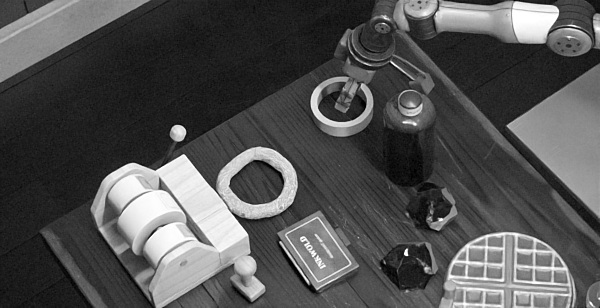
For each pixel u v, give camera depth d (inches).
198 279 85.62
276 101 92.89
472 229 87.37
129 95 138.57
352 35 85.74
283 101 92.87
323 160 90.39
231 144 91.30
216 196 86.91
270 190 89.40
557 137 88.79
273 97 93.07
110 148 135.47
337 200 88.82
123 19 143.45
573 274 85.49
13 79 140.13
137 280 85.93
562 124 89.27
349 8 143.01
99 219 87.29
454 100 92.37
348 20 142.23
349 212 88.34
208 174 90.20
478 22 81.63
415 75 86.33
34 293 127.74
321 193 89.13
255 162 90.52
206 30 142.30
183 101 137.94
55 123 137.21
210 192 87.07
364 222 87.93
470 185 89.00
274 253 87.06
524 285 83.67
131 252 86.95
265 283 86.02
